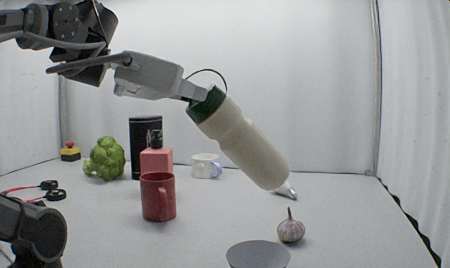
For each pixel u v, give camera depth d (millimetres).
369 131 1003
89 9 352
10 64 948
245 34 1069
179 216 691
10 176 928
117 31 1185
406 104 724
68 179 950
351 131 1031
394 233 554
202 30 1098
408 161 669
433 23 464
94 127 1280
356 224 621
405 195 664
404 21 664
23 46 267
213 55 1103
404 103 739
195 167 1008
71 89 1281
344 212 695
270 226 637
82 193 819
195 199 807
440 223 439
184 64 1136
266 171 455
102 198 789
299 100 1053
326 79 1018
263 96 1082
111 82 1224
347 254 497
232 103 432
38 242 252
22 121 1052
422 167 593
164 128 1200
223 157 1152
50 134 1231
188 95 382
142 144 953
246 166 454
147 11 1137
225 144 444
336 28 983
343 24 977
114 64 304
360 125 1016
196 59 1119
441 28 435
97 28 369
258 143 444
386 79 912
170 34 1139
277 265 410
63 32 299
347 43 986
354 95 1010
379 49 928
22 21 235
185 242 564
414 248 475
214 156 1072
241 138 433
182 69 330
